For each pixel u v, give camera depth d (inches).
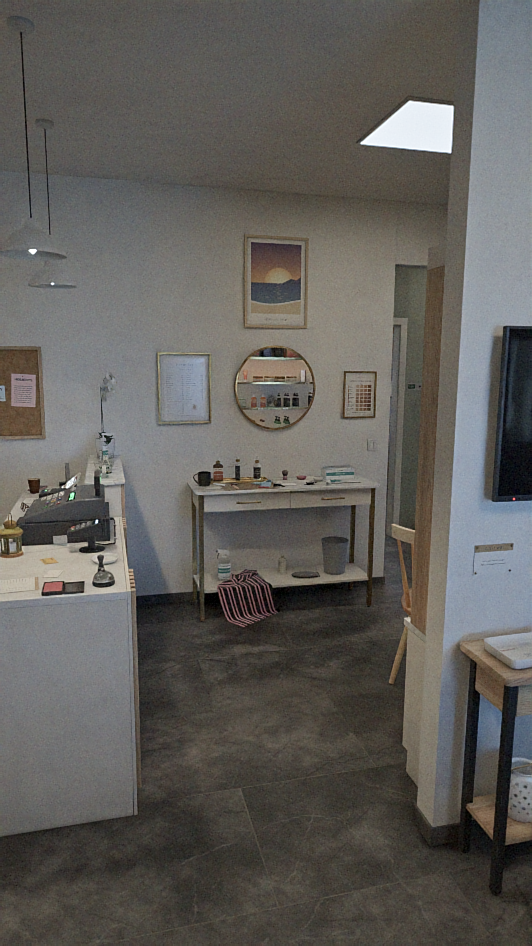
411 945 74.77
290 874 85.12
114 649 91.08
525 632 88.57
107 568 100.20
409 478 253.05
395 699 130.24
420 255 184.26
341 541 185.63
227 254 170.89
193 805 98.37
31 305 161.14
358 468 190.58
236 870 85.73
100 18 86.51
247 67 100.38
